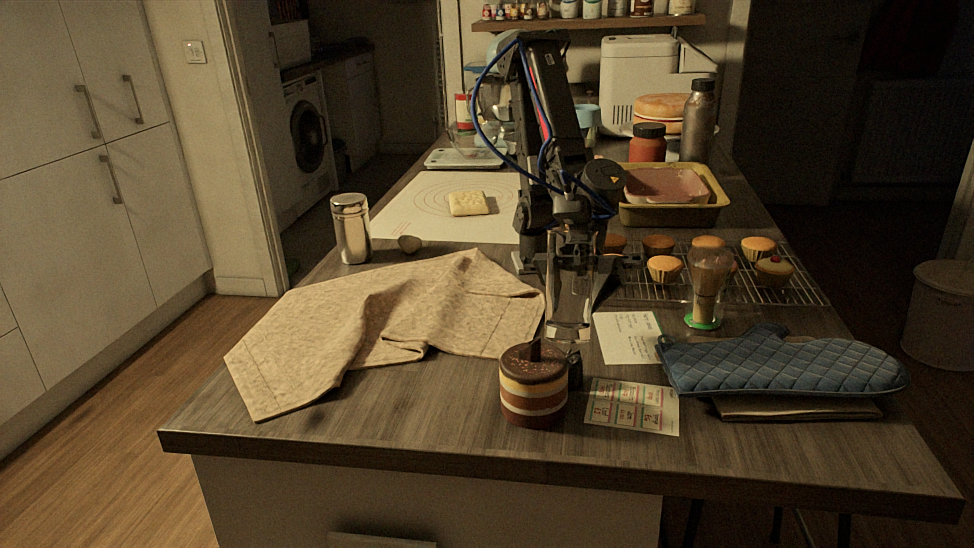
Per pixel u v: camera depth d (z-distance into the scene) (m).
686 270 1.153
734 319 0.989
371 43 5.171
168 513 1.885
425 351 0.921
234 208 2.958
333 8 5.098
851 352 0.820
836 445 0.728
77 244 2.312
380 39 5.145
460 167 1.790
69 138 2.264
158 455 2.116
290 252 3.638
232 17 2.652
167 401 2.386
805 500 0.686
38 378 2.176
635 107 1.784
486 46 2.456
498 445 0.747
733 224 1.345
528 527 0.793
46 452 2.157
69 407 2.379
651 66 1.923
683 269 1.157
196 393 0.866
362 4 5.048
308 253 3.615
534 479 0.736
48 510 1.920
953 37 3.577
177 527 1.835
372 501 0.817
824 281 3.059
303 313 1.052
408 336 0.952
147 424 2.267
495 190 1.615
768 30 3.614
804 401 0.785
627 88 1.962
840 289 2.980
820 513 1.792
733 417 0.771
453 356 0.924
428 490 0.792
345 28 5.152
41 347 2.182
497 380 0.865
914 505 0.666
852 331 2.645
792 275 1.119
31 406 2.230
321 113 4.400
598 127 2.062
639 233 1.321
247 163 2.828
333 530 0.853
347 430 0.782
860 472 0.689
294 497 0.837
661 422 0.772
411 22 5.048
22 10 2.076
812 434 0.746
